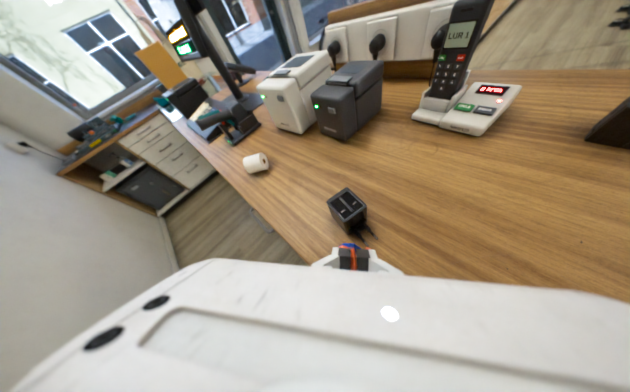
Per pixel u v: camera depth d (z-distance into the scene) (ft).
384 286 0.231
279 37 8.427
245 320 0.190
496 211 0.760
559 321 0.169
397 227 0.855
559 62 5.070
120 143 4.998
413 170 1.014
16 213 3.054
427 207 0.865
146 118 5.071
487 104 0.986
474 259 0.688
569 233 0.644
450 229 0.776
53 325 2.314
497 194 0.798
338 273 0.265
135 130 5.061
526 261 0.637
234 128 2.052
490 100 0.988
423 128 1.180
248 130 1.955
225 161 1.790
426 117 1.162
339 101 1.073
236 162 1.708
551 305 0.188
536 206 0.724
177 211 6.877
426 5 1.148
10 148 4.035
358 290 0.225
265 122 2.025
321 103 1.202
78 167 5.284
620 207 0.641
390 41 1.400
